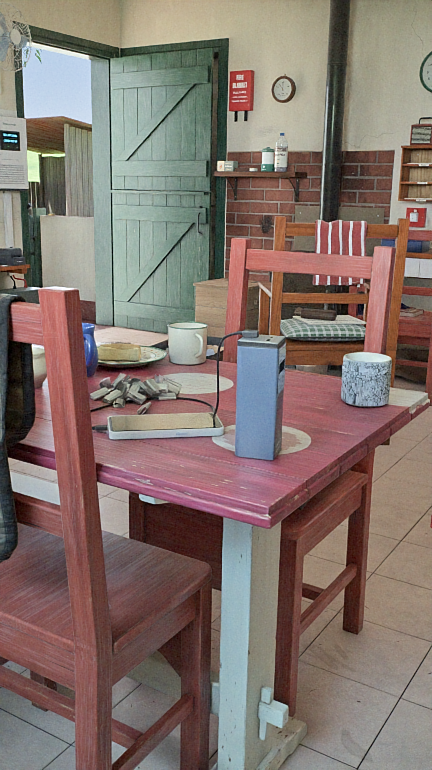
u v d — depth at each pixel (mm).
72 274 6496
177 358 1639
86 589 1077
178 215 5582
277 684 1631
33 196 20292
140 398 1335
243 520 938
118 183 5860
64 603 1244
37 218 6587
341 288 4717
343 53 4675
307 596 1803
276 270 1915
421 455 3312
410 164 4649
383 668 1832
